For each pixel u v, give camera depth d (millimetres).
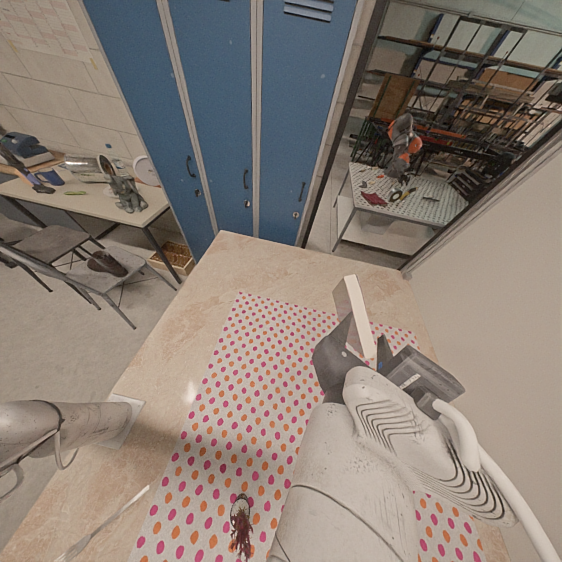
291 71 607
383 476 94
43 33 989
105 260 1036
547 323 488
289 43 561
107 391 1138
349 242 2479
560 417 433
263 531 433
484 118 5154
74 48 1013
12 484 872
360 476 93
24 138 1295
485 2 3891
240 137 794
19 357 1187
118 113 1232
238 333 725
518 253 583
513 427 506
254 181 942
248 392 605
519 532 455
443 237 843
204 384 602
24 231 1843
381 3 717
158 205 1241
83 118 1304
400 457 95
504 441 518
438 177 4887
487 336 615
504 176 1141
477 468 72
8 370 1138
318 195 1400
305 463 108
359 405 98
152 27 591
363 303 281
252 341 713
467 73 4669
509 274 594
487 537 477
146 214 1164
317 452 108
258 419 564
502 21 4022
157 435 514
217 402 577
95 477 452
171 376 607
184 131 819
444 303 801
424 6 4052
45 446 337
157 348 655
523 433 486
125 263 1241
